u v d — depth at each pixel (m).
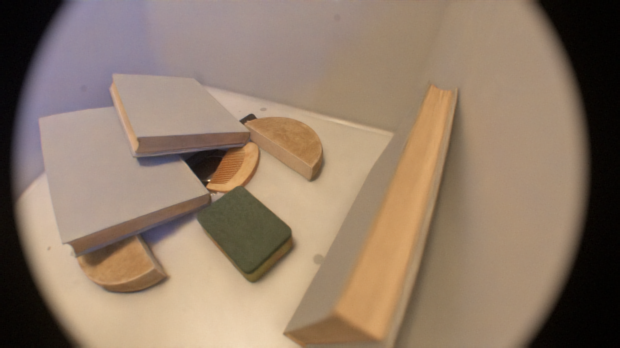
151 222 0.272
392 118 0.406
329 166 0.372
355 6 0.323
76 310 0.226
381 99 0.393
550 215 0.070
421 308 0.143
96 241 0.231
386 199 0.144
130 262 0.240
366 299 0.110
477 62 0.194
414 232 0.132
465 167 0.156
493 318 0.078
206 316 0.234
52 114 0.349
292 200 0.330
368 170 0.367
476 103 0.171
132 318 0.228
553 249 0.063
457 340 0.094
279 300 0.246
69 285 0.243
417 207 0.142
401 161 0.166
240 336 0.223
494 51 0.161
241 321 0.232
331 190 0.341
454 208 0.152
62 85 0.352
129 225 0.251
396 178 0.155
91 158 0.284
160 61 0.513
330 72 0.399
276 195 0.335
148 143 0.294
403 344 0.145
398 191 0.150
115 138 0.324
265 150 0.390
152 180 0.292
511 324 0.068
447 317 0.110
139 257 0.243
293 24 0.372
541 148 0.085
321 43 0.374
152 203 0.267
